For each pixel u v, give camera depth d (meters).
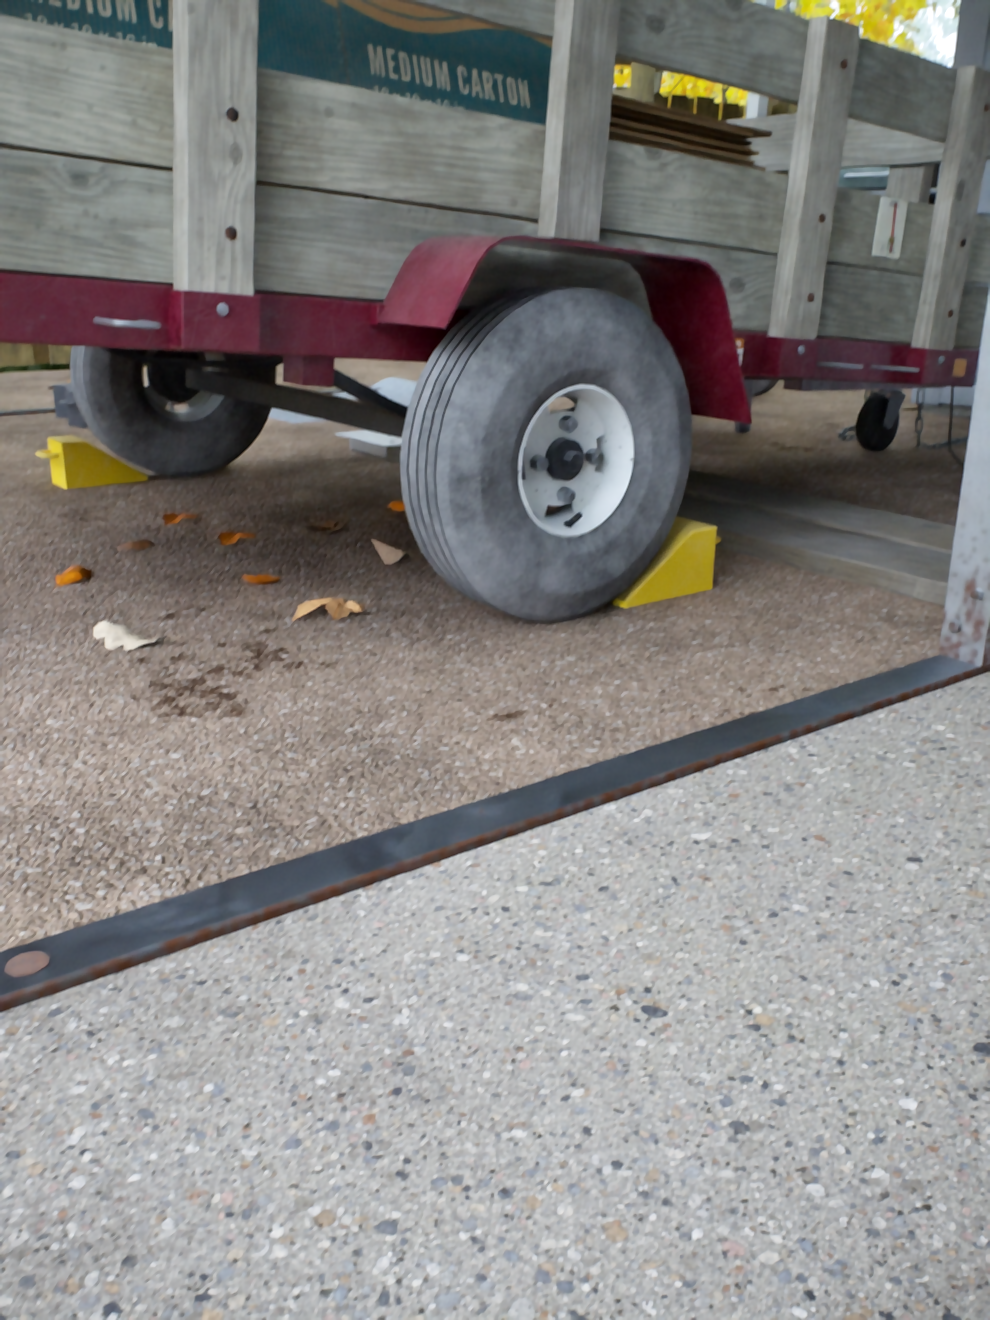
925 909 0.970
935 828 1.108
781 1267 0.625
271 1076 0.764
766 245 1.957
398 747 1.273
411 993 0.852
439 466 1.513
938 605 1.821
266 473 2.825
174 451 2.716
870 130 2.530
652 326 1.658
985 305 2.377
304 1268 0.620
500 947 0.909
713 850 1.062
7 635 1.624
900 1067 0.780
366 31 1.593
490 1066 0.776
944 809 1.147
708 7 1.751
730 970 0.884
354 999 0.844
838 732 1.329
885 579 1.888
